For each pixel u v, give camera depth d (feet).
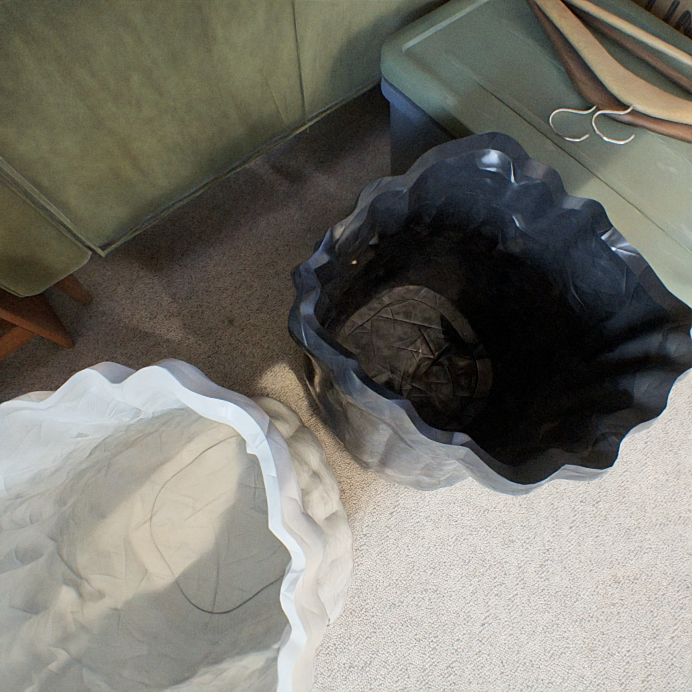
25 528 1.276
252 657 1.484
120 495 1.939
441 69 1.785
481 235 1.785
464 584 1.940
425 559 1.974
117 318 2.368
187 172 1.929
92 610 1.596
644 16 1.910
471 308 2.311
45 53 1.211
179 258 2.504
